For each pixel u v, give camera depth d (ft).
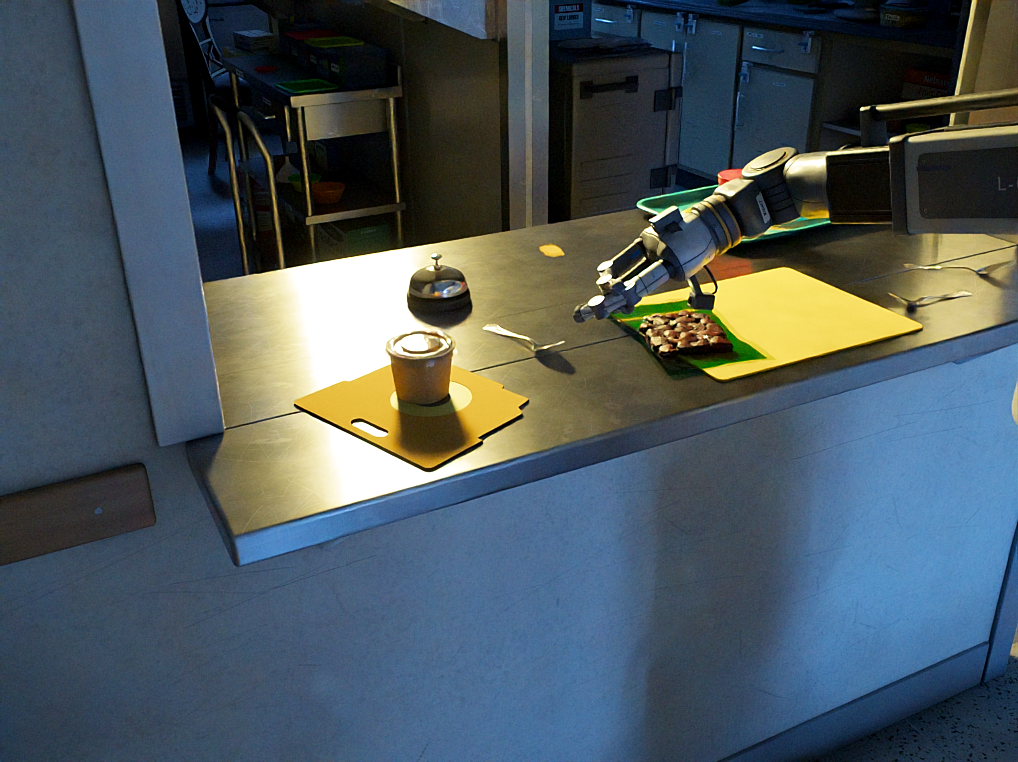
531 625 4.397
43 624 3.334
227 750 3.890
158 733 3.712
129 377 3.144
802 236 5.084
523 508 4.112
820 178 3.239
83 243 2.928
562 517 4.232
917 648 5.962
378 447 3.218
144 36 2.751
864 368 3.738
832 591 5.344
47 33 2.685
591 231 5.218
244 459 3.163
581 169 9.424
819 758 5.875
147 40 2.758
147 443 3.255
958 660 6.177
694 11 15.380
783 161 3.433
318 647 3.900
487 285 4.527
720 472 4.579
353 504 2.928
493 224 9.494
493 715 4.506
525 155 8.970
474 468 3.094
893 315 4.102
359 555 3.820
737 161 15.357
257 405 3.496
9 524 3.097
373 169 12.215
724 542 4.782
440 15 8.340
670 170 9.840
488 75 8.931
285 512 2.888
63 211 2.871
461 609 4.169
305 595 3.776
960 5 12.004
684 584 4.766
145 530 3.371
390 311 4.264
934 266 4.626
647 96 9.455
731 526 4.761
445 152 10.148
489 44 8.788
